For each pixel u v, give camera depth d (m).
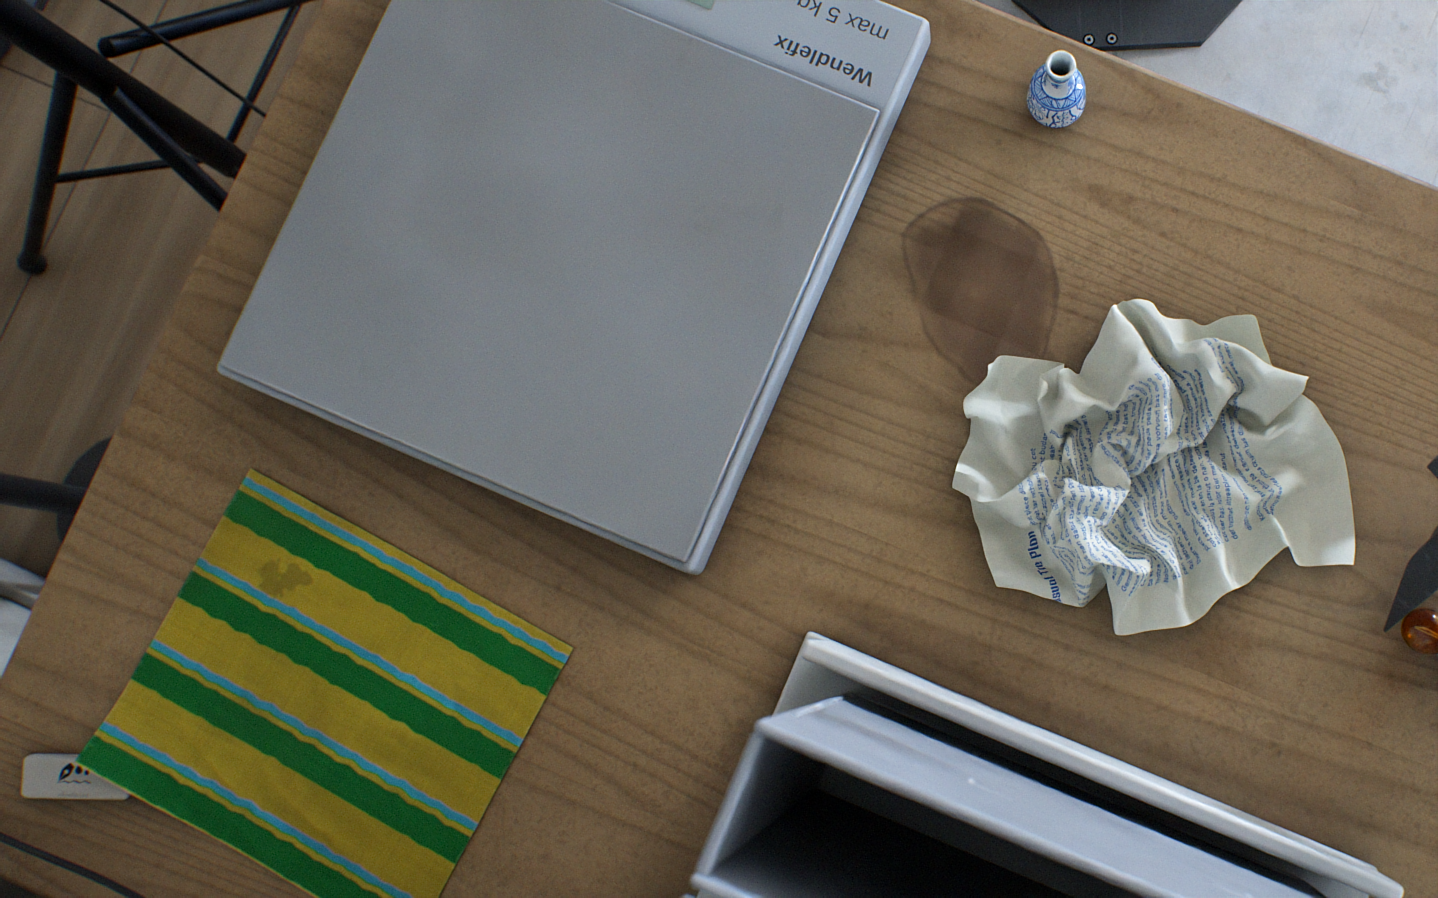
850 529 0.781
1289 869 0.749
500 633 0.771
